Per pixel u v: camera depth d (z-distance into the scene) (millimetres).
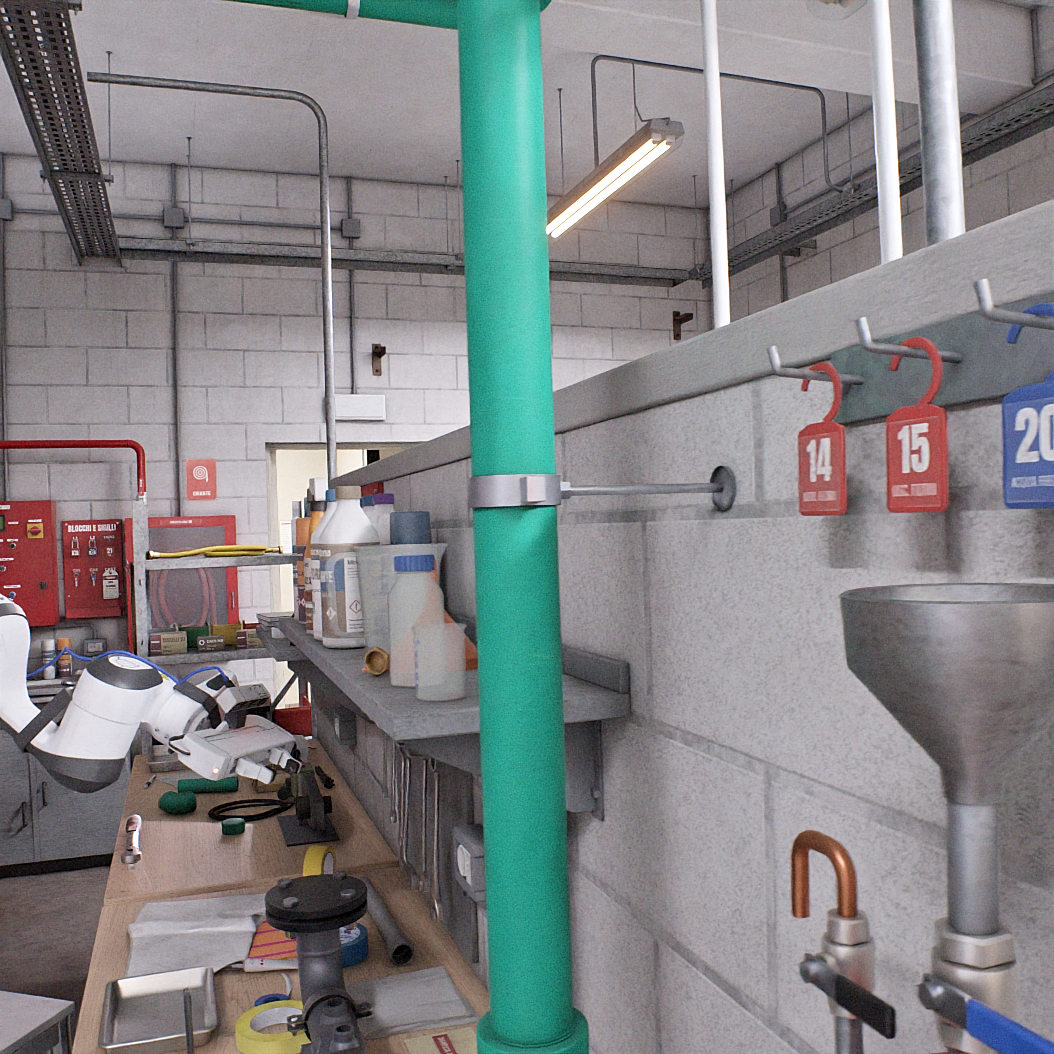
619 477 980
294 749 2844
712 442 806
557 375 5898
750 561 758
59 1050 1567
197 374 5202
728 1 3301
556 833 709
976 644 353
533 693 700
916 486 527
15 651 1353
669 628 888
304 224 5373
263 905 1844
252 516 5292
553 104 4607
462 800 1541
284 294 5360
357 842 2227
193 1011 1428
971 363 530
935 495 513
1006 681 351
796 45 3420
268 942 1676
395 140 4975
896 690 378
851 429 637
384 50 4013
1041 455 447
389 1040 1341
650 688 929
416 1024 1377
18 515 4720
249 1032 1323
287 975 1548
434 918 1570
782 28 3374
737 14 3313
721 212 1268
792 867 516
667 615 891
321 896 1325
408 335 5593
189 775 2870
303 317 5394
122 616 5063
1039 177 3796
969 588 444
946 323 547
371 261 5352
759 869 757
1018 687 351
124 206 5082
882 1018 419
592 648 1058
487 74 700
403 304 5584
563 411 1100
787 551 710
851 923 470
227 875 2025
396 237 5574
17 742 1302
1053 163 3729
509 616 699
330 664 1265
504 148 698
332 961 1322
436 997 1454
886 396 597
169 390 5153
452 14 2224
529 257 703
